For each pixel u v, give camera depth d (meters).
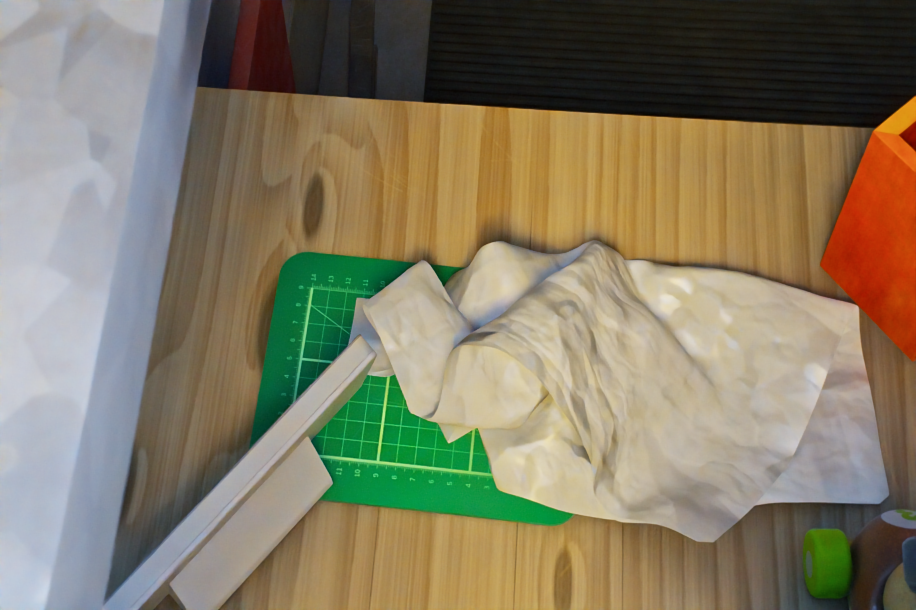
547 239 0.812
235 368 0.777
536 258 0.760
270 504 0.713
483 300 0.743
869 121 1.910
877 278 0.763
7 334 0.226
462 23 1.987
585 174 0.831
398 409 0.763
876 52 1.959
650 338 0.747
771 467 0.736
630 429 0.737
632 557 0.729
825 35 1.975
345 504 0.743
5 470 0.216
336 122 0.848
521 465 0.720
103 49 0.251
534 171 0.832
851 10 1.993
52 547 0.212
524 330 0.694
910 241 0.723
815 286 0.798
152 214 0.252
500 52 1.965
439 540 0.734
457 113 0.851
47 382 0.223
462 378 0.698
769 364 0.755
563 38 1.975
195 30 0.278
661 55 1.963
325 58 1.969
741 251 0.808
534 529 0.736
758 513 0.740
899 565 0.657
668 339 0.755
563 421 0.726
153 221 0.253
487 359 0.712
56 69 0.249
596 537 0.734
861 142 0.839
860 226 0.751
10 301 0.229
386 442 0.755
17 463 0.217
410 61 1.966
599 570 0.726
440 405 0.694
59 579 0.212
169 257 0.808
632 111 1.921
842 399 0.758
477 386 0.703
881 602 0.685
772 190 0.825
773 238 0.811
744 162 0.834
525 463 0.720
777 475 0.734
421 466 0.749
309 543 0.733
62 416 0.220
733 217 0.818
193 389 0.772
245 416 0.765
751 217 0.818
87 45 0.251
